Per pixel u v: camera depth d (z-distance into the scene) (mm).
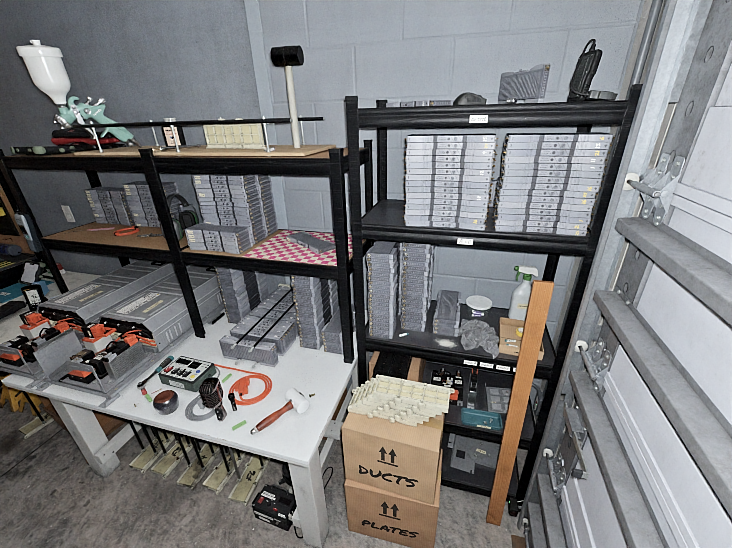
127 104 1795
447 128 1427
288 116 1589
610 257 967
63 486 1809
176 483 1811
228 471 1813
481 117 961
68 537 1584
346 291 1348
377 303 1373
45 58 1250
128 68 1703
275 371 1481
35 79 1272
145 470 1868
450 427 1530
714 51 648
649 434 738
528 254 1563
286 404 1261
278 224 1850
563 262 1536
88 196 1908
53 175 2170
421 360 1572
